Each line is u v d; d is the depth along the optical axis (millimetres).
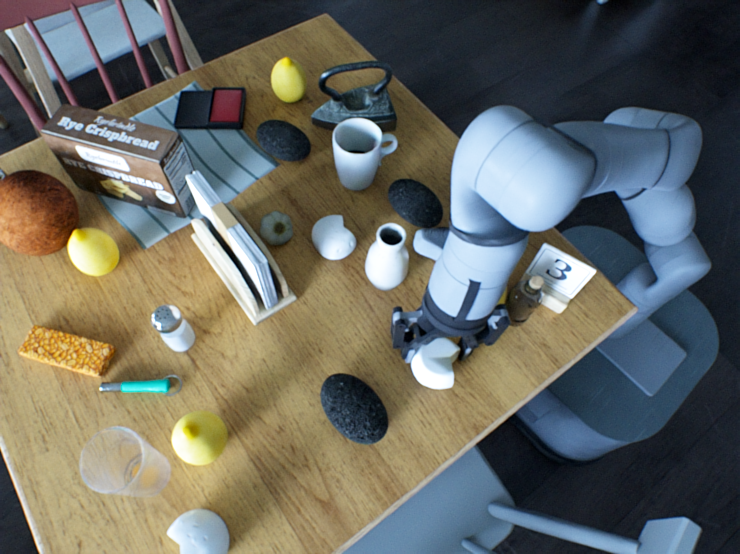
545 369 674
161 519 573
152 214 768
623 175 477
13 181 647
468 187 423
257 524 575
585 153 383
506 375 668
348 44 968
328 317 698
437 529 836
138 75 1961
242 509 581
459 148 407
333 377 630
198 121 856
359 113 836
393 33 2129
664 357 1150
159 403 635
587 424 1082
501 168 378
